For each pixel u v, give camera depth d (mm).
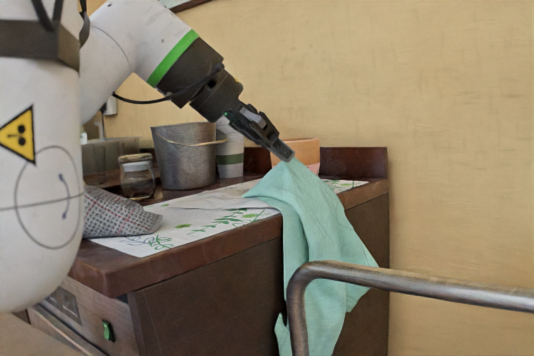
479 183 770
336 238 676
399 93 848
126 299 510
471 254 799
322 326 638
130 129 1471
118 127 1521
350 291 754
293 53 995
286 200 655
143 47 589
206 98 636
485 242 777
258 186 697
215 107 642
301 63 986
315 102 980
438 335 866
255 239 592
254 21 1052
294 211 649
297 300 518
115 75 563
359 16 872
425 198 848
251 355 596
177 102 641
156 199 819
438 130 808
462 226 805
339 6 897
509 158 725
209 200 726
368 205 815
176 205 713
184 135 876
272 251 619
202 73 614
